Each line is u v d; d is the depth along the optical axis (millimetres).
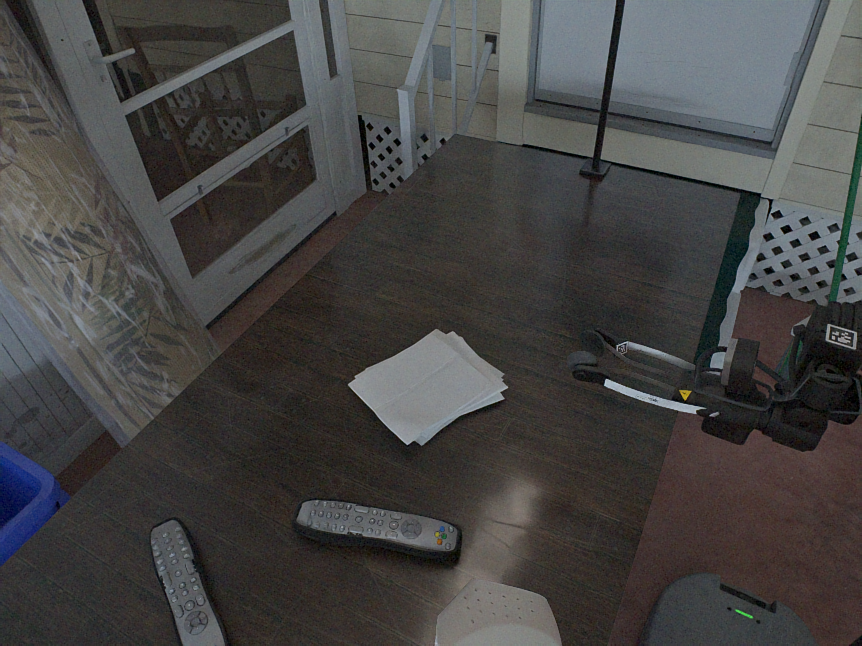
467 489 849
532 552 778
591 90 2101
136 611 736
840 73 1702
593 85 2087
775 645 1213
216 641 681
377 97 2514
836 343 632
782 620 1249
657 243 1252
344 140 2618
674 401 734
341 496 847
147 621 727
